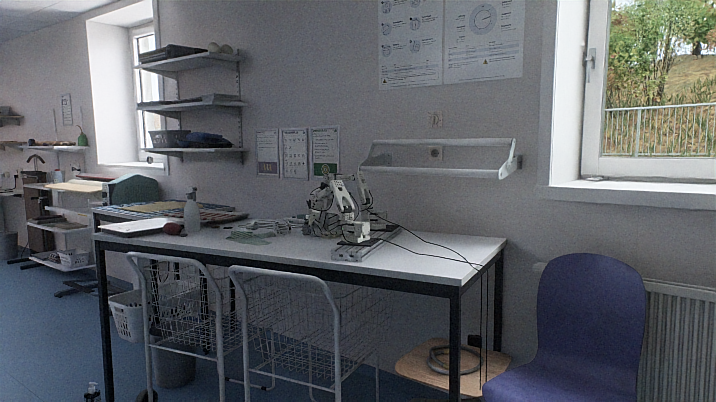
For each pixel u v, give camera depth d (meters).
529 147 2.065
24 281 4.763
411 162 2.437
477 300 2.289
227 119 3.321
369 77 2.545
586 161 2.263
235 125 3.274
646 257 1.840
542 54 1.982
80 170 4.757
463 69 2.211
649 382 1.785
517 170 2.107
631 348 1.717
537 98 2.025
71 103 4.797
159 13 3.691
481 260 1.782
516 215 2.130
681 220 1.761
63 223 4.949
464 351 2.104
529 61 2.030
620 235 1.886
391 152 2.502
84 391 2.652
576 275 1.859
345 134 2.686
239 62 3.180
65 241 5.215
